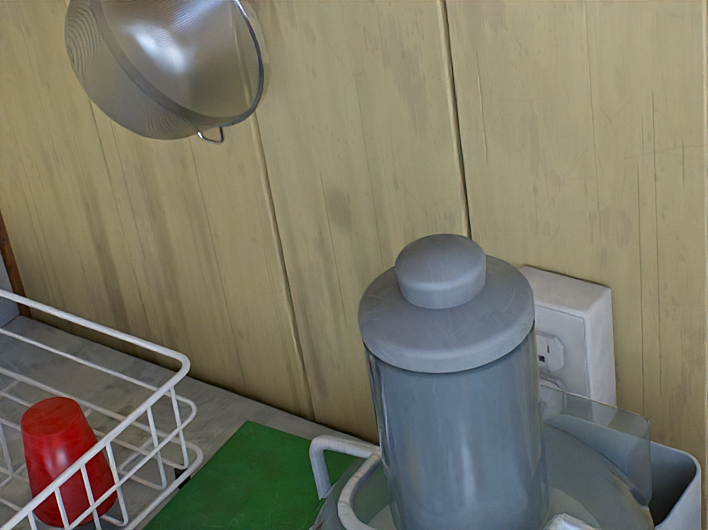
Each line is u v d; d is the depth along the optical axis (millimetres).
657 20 933
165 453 1349
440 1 1034
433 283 725
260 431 1337
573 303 1062
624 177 1016
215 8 1090
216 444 1350
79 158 1395
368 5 1073
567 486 1066
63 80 1345
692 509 965
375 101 1120
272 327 1347
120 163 1354
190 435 1366
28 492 1330
